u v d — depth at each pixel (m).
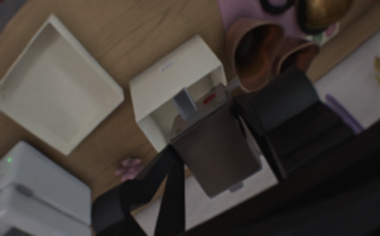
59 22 0.281
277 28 0.328
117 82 0.371
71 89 0.346
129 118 0.422
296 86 0.063
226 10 0.365
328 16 0.275
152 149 0.493
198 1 0.341
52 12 0.275
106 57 0.340
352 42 0.459
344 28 0.491
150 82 0.347
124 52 0.346
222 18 0.371
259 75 0.384
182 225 0.116
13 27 0.264
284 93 0.064
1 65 0.283
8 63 0.286
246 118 0.105
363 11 0.481
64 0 0.273
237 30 0.340
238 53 0.409
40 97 0.333
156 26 0.340
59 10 0.277
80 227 0.388
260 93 0.069
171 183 0.130
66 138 0.394
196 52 0.341
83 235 0.385
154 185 0.108
